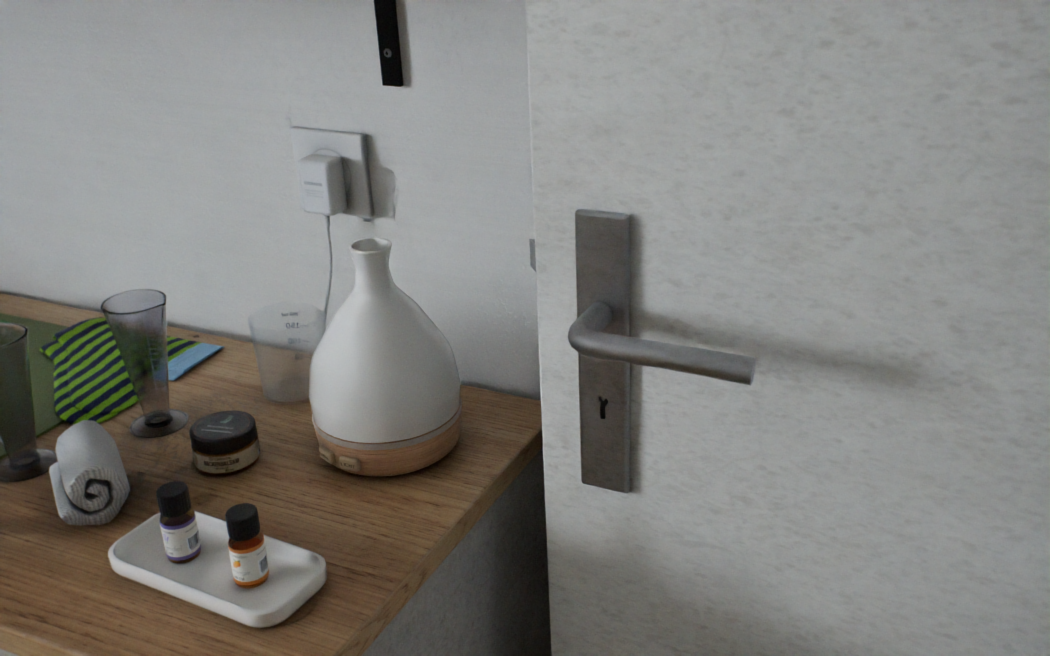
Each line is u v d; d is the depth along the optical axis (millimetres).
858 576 796
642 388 815
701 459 816
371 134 1067
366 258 921
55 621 819
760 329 753
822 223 704
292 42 1066
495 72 980
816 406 757
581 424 845
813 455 773
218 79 1125
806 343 742
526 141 993
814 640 835
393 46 1009
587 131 752
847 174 685
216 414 1006
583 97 744
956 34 629
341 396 931
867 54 653
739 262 740
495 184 1026
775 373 761
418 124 1038
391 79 1024
